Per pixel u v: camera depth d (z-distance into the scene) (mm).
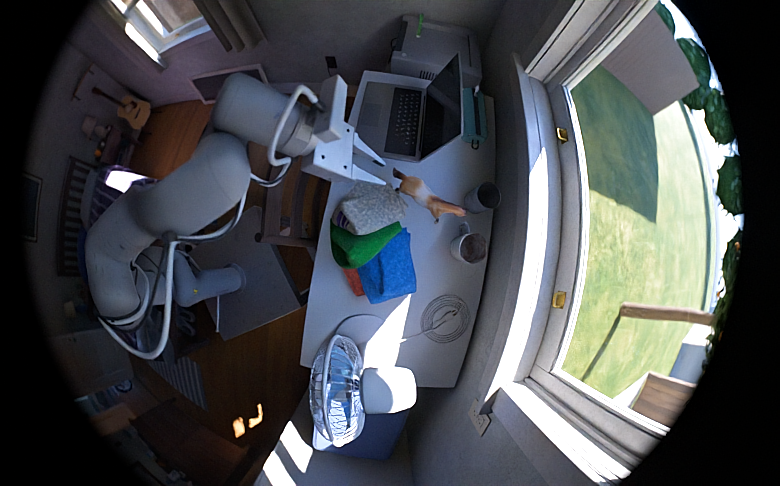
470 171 660
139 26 427
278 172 549
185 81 1274
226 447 815
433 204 517
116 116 1071
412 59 673
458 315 589
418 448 578
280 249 1356
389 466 529
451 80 519
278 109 219
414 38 731
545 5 304
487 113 697
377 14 790
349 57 1134
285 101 226
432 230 630
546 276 387
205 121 1534
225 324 670
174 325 878
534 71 454
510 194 575
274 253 724
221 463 578
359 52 1083
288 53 1108
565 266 366
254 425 1084
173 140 1515
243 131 211
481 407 338
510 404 281
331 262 615
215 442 786
